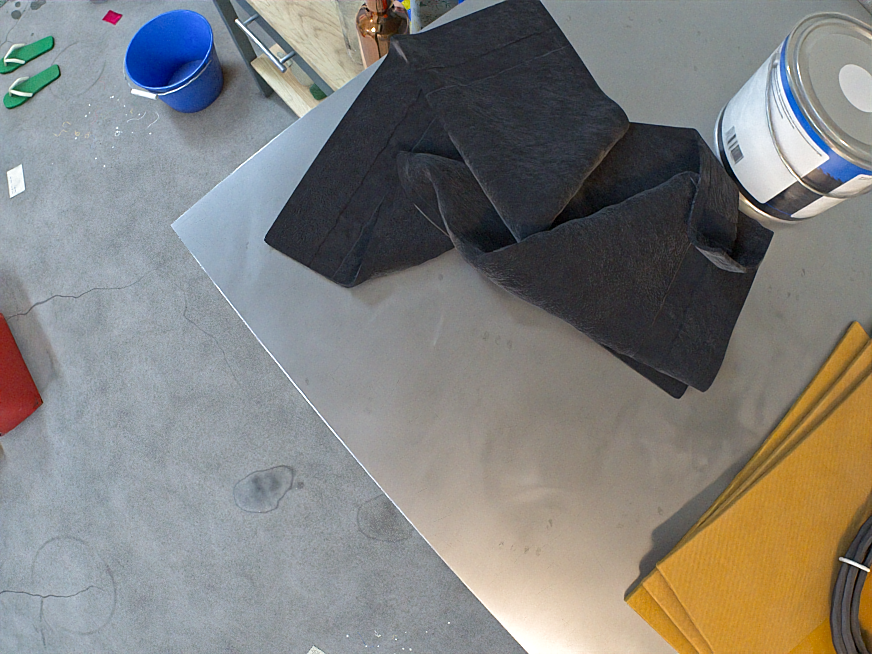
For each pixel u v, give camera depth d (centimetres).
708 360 52.8
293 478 176.1
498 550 52.5
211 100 188.3
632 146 56.6
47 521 173.9
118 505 174.8
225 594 171.7
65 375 179.7
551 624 51.6
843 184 44.8
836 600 47.0
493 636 170.4
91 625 169.8
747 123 49.8
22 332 181.4
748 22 59.1
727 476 53.2
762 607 49.0
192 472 176.2
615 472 53.3
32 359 180.3
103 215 186.0
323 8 101.7
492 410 54.0
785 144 45.6
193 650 169.3
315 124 57.3
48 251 184.7
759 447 53.5
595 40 58.5
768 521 50.0
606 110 55.7
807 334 54.8
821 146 42.0
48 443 177.0
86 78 192.6
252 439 177.5
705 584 49.4
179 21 172.9
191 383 179.4
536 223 52.2
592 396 54.1
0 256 184.6
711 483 53.1
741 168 53.3
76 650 168.6
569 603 51.9
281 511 174.9
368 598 171.8
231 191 56.5
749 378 54.3
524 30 58.2
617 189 56.1
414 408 54.0
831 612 48.3
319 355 54.6
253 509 175.0
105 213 186.1
